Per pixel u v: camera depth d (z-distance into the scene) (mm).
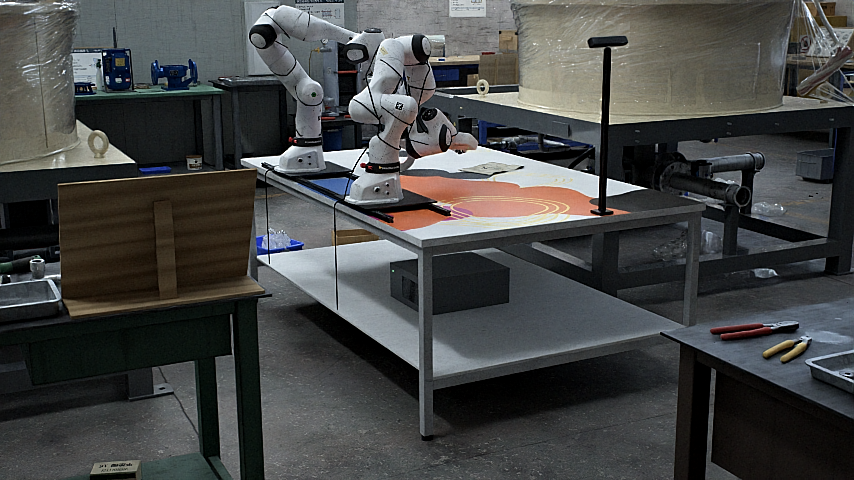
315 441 3588
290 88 4509
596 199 4021
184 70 7717
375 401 3930
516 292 4511
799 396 1925
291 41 8564
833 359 2033
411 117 3811
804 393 1928
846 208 5522
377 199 3853
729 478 3308
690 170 5702
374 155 3853
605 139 3701
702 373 2246
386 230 3627
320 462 3430
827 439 1986
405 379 4148
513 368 3689
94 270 2433
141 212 2387
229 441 3594
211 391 2987
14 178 3607
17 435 3661
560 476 3323
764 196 7703
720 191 5230
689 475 2293
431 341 3505
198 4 8175
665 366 4277
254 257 5117
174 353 2519
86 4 7817
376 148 3841
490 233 3515
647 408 3853
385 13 10687
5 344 2289
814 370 1992
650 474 3335
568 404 3893
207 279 2588
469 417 3779
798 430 2051
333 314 4980
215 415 3008
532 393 3999
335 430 3676
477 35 11203
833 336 2238
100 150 3870
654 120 4877
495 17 11253
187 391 4042
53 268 2739
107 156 3915
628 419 3756
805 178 8350
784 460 2095
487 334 3968
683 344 2207
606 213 3740
